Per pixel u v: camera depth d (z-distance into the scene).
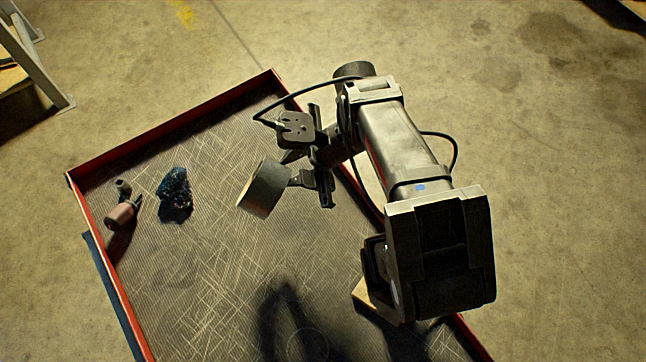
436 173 0.441
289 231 0.867
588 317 1.602
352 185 0.908
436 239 0.438
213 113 0.998
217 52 2.224
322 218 0.876
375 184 1.869
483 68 2.113
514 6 2.280
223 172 0.930
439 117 2.002
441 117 2.002
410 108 2.030
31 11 2.405
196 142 0.966
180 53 2.231
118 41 2.283
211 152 0.953
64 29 2.336
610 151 1.893
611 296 1.631
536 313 1.615
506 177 1.859
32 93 2.156
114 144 2.008
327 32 2.253
